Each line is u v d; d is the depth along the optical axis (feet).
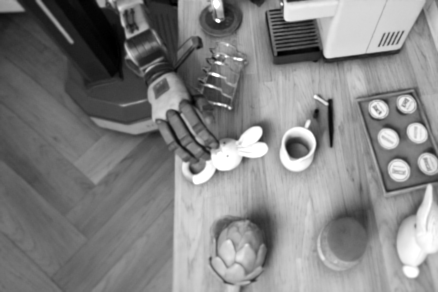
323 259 2.501
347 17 2.742
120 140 5.850
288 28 3.237
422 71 3.344
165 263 5.159
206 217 2.678
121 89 5.317
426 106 3.194
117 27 5.756
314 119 3.064
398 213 2.789
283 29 3.229
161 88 2.720
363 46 3.141
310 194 2.800
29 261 5.093
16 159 5.627
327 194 2.809
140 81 5.392
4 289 4.975
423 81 3.299
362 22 2.834
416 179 2.891
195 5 3.475
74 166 5.632
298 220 2.714
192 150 2.518
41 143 5.748
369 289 2.557
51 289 4.975
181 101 2.571
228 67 3.217
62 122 5.909
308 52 3.160
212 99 3.076
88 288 4.990
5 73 6.201
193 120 2.519
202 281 2.505
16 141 5.739
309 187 2.822
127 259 5.151
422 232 2.277
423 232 2.273
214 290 2.488
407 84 3.274
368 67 3.321
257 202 2.748
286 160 2.729
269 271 2.559
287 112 3.073
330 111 3.067
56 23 4.172
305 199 2.782
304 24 3.269
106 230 5.287
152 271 5.108
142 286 5.028
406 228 2.517
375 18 2.822
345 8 2.645
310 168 2.885
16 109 5.952
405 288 2.576
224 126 2.982
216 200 2.733
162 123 2.558
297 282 2.542
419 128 2.974
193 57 3.234
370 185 2.863
